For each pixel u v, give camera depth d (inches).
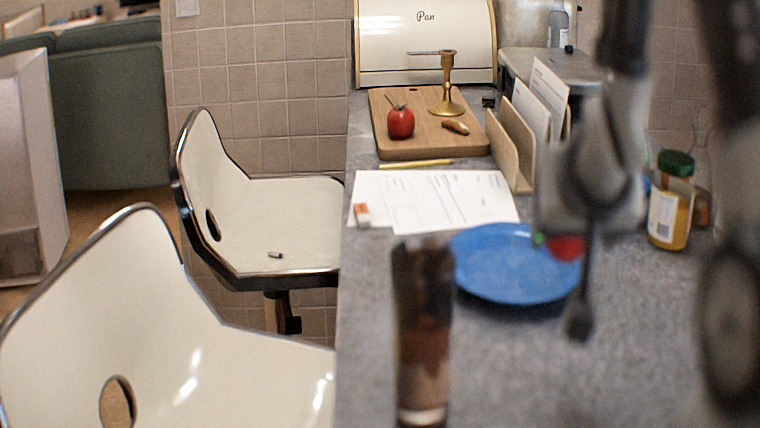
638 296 33.98
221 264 53.70
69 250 121.88
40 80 109.45
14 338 28.67
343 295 34.91
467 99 64.71
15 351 28.60
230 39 78.41
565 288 33.26
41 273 110.70
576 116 56.25
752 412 9.91
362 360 30.17
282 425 38.94
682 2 79.07
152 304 41.31
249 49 78.94
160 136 133.86
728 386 10.64
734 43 11.17
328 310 90.44
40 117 109.13
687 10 79.42
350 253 38.76
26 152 101.76
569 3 69.27
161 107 132.07
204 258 52.97
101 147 133.11
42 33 133.05
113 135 132.57
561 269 35.97
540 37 70.26
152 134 133.39
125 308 39.00
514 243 38.79
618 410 26.44
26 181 103.22
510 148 45.88
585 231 20.43
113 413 82.32
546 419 26.35
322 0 77.60
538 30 70.03
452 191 45.94
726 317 10.70
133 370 38.89
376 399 27.84
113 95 129.88
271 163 83.60
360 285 35.75
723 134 11.52
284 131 82.39
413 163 49.80
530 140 45.06
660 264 36.79
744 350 10.08
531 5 69.24
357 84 67.67
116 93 129.80
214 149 68.14
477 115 60.41
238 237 65.19
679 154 37.89
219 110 81.09
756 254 9.82
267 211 69.18
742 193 10.51
